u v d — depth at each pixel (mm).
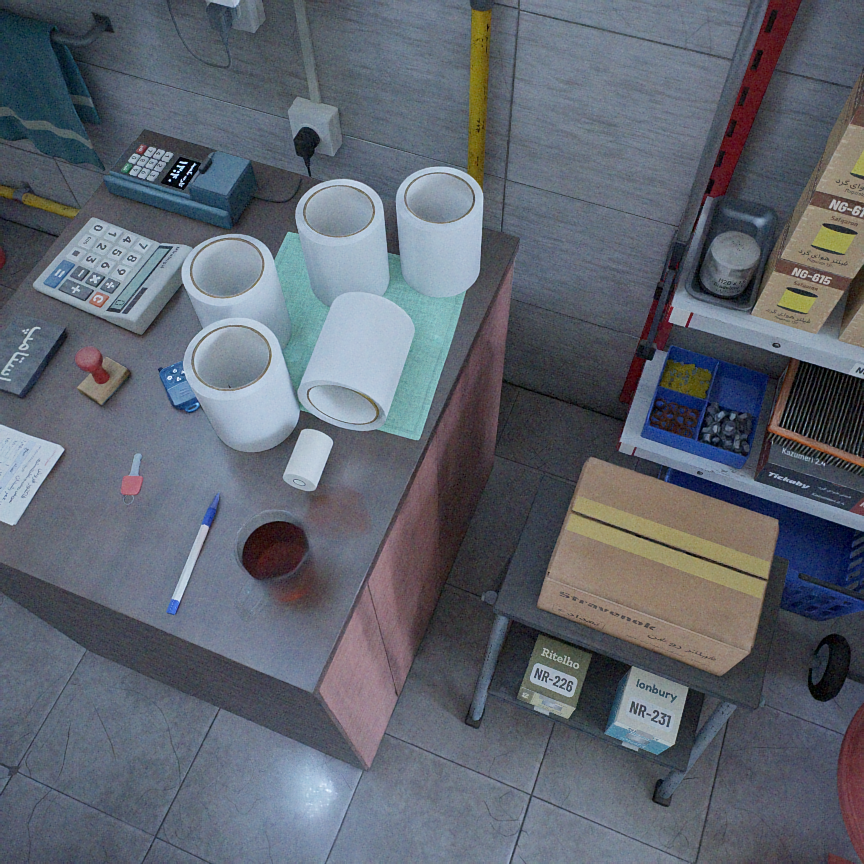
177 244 1070
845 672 1411
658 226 1287
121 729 1497
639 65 1073
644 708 1188
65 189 1855
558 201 1322
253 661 843
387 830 1412
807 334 1056
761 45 963
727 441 1350
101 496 933
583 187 1279
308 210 976
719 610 1005
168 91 1455
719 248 1037
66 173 1800
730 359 1482
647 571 1029
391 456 950
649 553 1036
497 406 1442
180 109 1482
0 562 898
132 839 1412
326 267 979
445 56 1174
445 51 1167
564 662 1241
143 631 955
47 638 1578
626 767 1453
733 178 1162
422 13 1130
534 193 1327
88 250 1083
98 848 1407
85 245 1084
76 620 1138
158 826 1421
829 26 943
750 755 1458
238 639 854
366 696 1143
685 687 1200
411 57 1198
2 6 1436
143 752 1478
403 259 1032
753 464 1381
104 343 1032
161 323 1044
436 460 1063
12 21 1356
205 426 973
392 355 919
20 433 965
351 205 1008
